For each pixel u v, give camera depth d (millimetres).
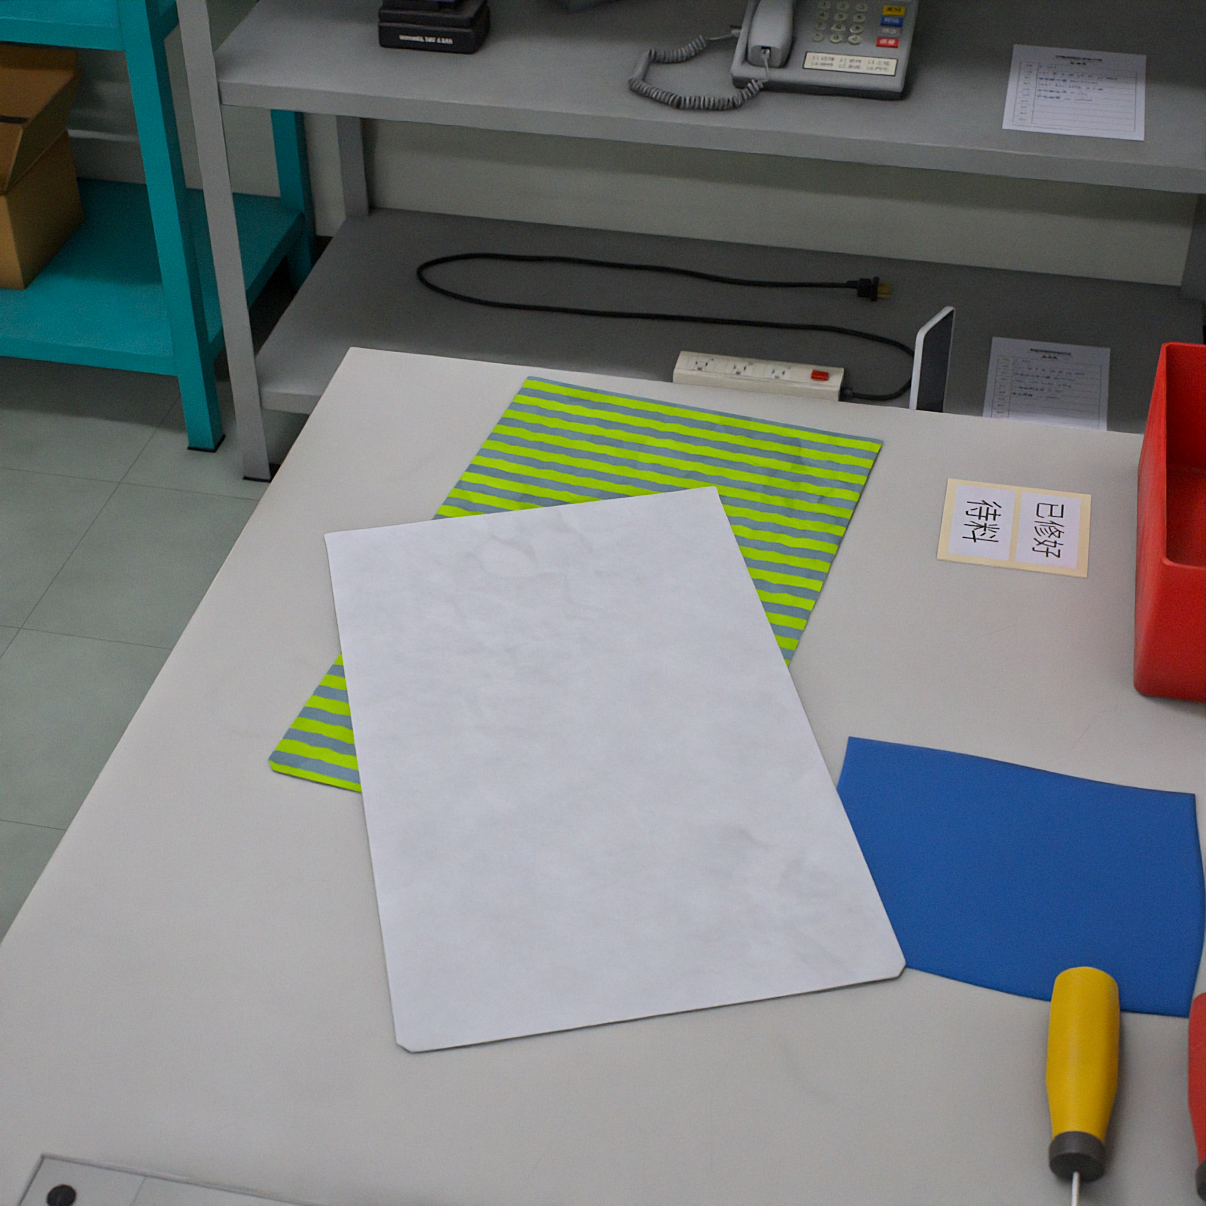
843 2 2293
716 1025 921
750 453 1269
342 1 2451
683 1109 885
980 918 969
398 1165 863
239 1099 891
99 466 2656
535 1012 925
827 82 2221
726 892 982
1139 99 2227
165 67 2369
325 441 1285
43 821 2150
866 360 2582
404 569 1178
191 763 1056
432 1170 861
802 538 1200
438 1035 914
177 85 2866
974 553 1188
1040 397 2513
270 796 1037
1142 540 1154
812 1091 892
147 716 1085
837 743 1065
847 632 1135
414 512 1225
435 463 1265
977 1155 865
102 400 2777
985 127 2178
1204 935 959
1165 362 1183
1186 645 1064
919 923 966
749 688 1095
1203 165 2106
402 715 1080
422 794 1034
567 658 1116
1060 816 1021
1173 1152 866
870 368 2568
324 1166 863
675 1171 860
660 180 2797
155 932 966
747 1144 871
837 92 2231
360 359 1359
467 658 1116
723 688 1095
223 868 998
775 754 1055
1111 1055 878
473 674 1106
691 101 2207
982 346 2606
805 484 1243
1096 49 2330
